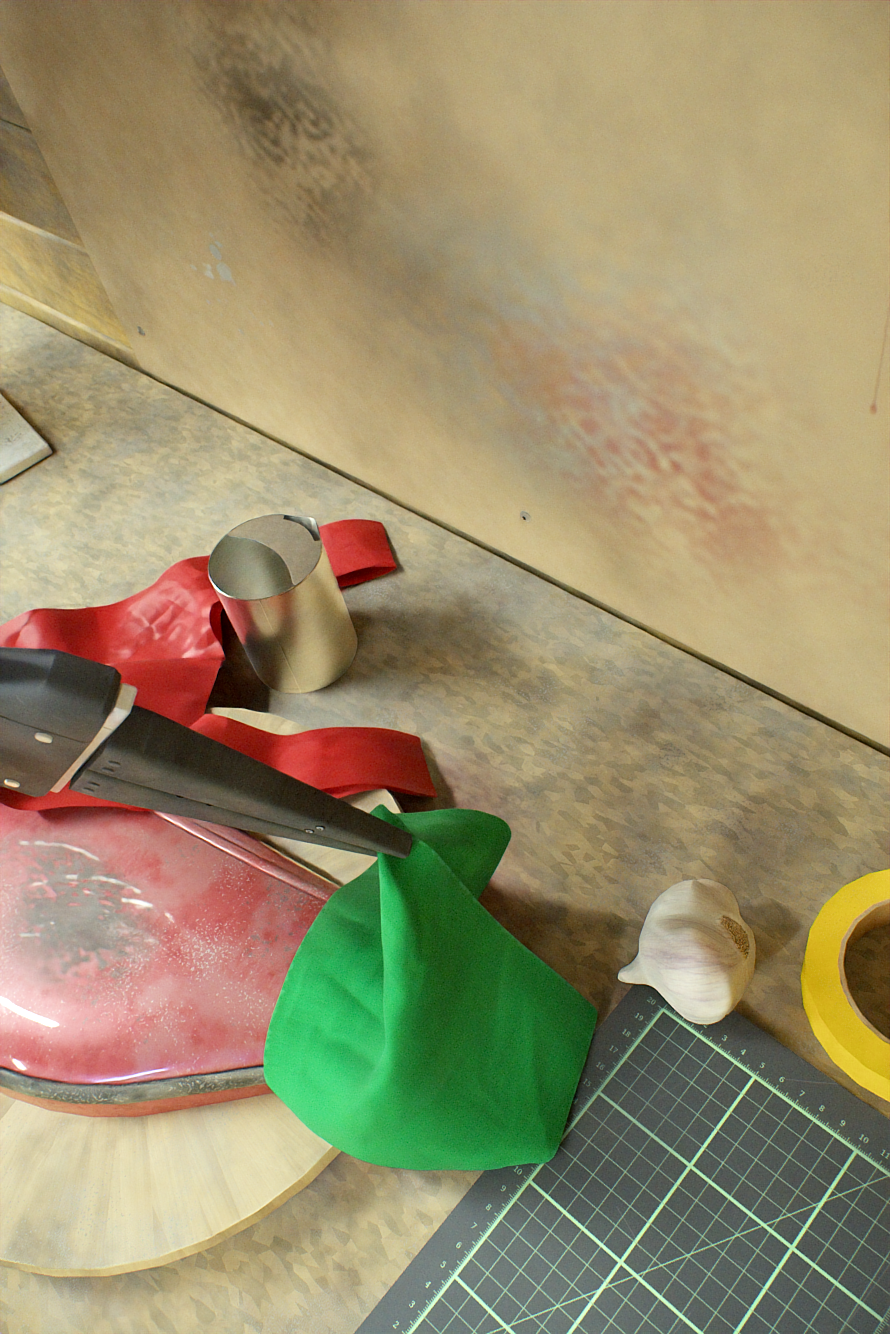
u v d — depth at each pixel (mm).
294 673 684
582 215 490
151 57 627
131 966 527
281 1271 500
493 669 686
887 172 383
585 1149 505
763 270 445
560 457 625
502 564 739
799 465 505
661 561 628
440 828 507
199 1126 516
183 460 862
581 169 473
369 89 526
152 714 397
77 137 746
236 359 812
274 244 673
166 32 602
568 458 620
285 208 640
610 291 510
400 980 457
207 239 723
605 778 626
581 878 591
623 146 450
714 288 468
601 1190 494
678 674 661
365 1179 517
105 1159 514
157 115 663
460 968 482
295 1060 497
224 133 630
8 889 565
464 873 493
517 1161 497
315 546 649
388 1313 479
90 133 731
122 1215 498
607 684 665
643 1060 525
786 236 427
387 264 611
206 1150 509
